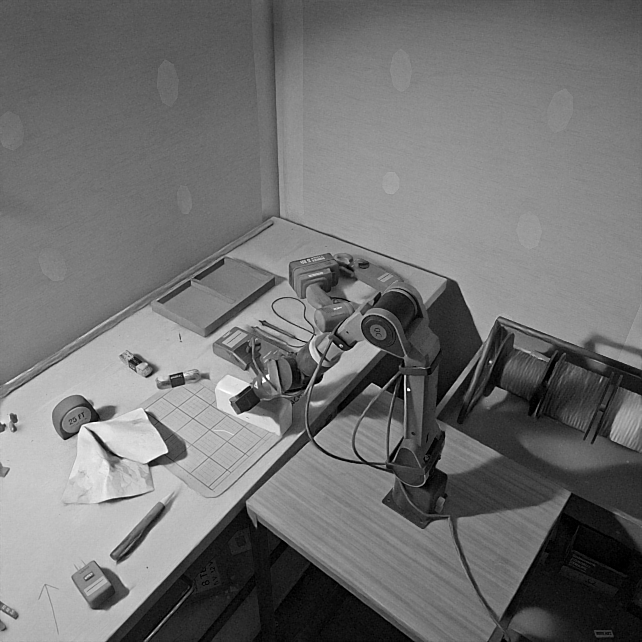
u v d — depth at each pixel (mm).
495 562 986
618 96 1220
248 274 1651
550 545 1686
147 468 1131
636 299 1421
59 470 1127
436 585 953
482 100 1390
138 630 1011
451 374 1900
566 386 1256
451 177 1541
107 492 1066
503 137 1406
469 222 1578
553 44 1241
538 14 1228
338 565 978
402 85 1487
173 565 981
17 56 1076
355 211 1784
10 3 1031
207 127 1548
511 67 1314
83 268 1380
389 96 1524
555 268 1502
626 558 1678
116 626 900
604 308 1480
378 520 1046
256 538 1128
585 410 1236
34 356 1355
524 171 1419
